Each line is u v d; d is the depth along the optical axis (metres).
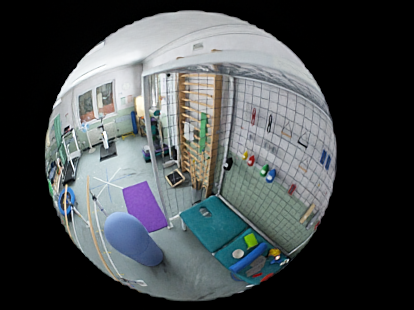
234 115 1.480
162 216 2.057
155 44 1.724
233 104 1.419
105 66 2.187
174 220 2.008
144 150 3.283
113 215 0.914
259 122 1.215
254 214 1.615
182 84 2.009
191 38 1.398
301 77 0.102
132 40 1.112
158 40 1.485
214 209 1.638
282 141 1.037
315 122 0.612
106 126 4.118
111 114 4.124
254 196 1.556
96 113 3.704
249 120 1.320
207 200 1.775
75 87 2.360
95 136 3.973
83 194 2.197
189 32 1.192
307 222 0.747
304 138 0.792
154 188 2.609
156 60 2.722
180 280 1.052
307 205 0.805
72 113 2.872
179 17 0.561
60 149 2.554
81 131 3.508
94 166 3.132
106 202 2.167
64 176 2.322
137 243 0.833
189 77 1.921
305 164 0.833
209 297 0.618
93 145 4.092
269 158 1.234
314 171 0.728
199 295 0.714
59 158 2.714
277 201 1.226
